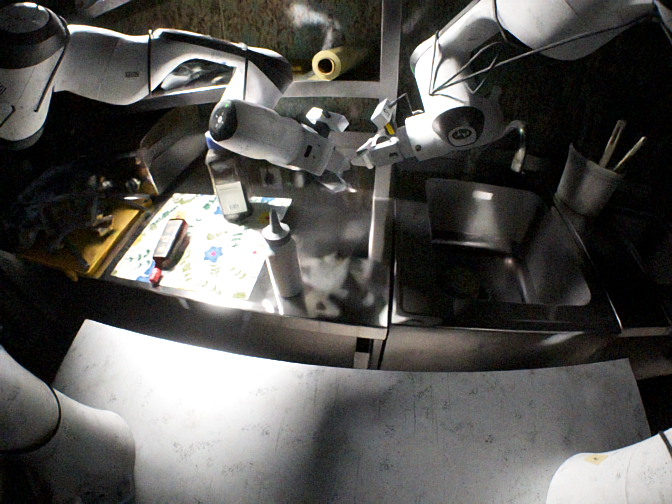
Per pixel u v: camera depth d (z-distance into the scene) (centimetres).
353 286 58.2
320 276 60.2
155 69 33.5
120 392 37.7
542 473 28.1
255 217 74.3
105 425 29.0
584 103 73.0
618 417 30.9
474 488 28.6
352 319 52.8
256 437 35.0
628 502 13.7
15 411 15.0
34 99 21.3
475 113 38.3
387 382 40.9
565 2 16.3
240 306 55.0
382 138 54.7
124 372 40.4
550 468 28.4
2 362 14.7
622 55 56.3
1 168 135.3
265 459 32.8
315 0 69.3
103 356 42.0
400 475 31.1
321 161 48.1
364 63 76.1
